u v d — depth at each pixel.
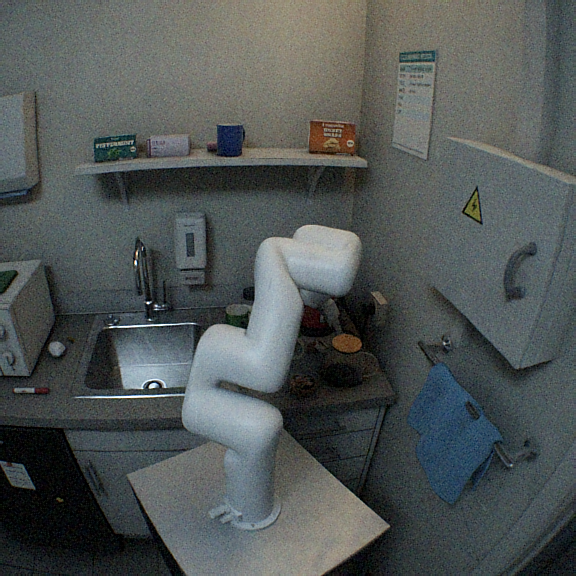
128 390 1.151
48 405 1.045
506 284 0.541
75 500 1.185
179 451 1.197
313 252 0.721
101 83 1.156
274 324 0.656
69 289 1.464
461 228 0.711
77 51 1.078
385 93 1.176
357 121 1.402
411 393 1.149
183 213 1.400
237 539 0.721
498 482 0.727
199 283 1.459
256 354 0.650
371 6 1.162
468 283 0.700
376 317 1.316
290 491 0.844
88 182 1.303
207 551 0.687
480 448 0.689
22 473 1.084
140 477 0.838
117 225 1.399
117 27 1.075
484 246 0.646
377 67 1.203
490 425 0.686
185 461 0.900
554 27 0.460
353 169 1.485
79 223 1.361
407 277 1.157
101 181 1.313
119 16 1.057
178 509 0.774
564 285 0.515
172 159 1.152
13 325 1.036
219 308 1.613
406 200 1.129
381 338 1.356
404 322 1.188
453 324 0.932
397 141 1.129
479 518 0.774
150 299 1.471
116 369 1.491
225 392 0.682
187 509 0.777
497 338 0.620
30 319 1.173
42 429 1.022
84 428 1.039
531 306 0.536
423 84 0.940
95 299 1.499
